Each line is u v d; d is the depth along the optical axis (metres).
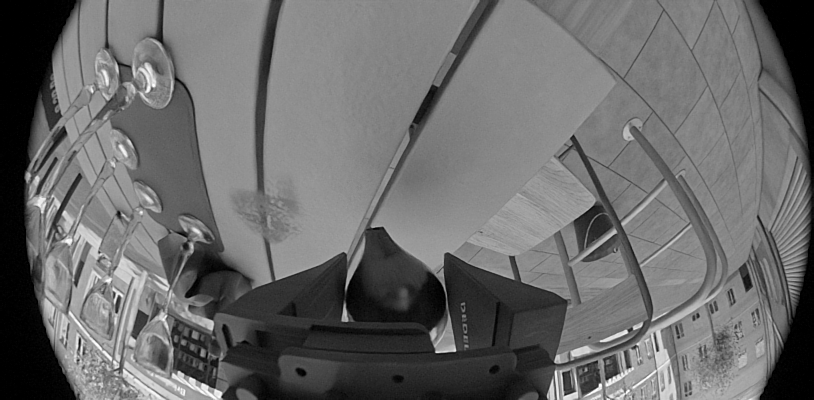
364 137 0.133
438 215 0.182
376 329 0.055
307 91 0.110
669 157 0.951
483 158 0.142
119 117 0.093
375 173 0.152
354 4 0.081
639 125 0.837
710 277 0.384
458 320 0.106
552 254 1.704
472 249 1.618
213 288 0.243
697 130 0.772
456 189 0.162
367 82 0.109
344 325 0.055
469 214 0.181
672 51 0.532
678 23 0.425
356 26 0.088
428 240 0.207
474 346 0.085
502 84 0.108
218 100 0.107
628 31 0.550
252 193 0.167
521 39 0.090
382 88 0.111
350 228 0.196
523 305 0.065
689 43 0.462
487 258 1.715
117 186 0.158
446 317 0.121
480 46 0.095
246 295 0.063
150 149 0.123
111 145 0.112
